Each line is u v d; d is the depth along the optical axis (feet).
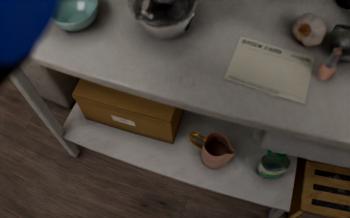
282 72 1.841
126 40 2.183
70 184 4.244
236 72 1.891
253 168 3.417
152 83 1.923
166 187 4.076
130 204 3.969
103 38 2.221
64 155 4.565
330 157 1.766
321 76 1.737
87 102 3.683
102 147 3.851
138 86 1.921
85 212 3.947
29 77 4.713
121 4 2.432
